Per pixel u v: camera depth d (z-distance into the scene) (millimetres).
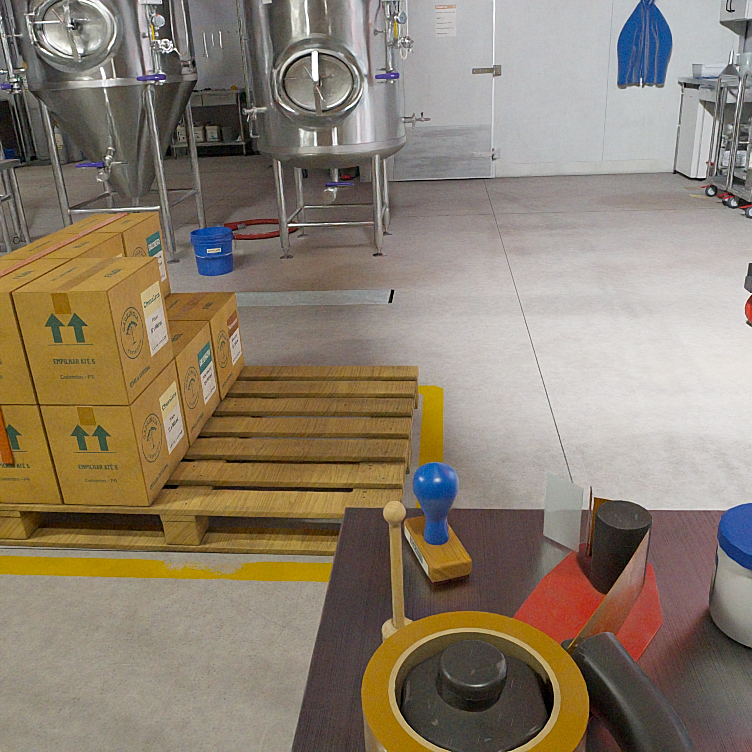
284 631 1739
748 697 402
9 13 10618
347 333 3594
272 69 4386
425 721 343
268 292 4295
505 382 2978
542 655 371
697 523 551
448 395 2892
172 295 2770
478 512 578
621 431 2556
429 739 335
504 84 7381
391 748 325
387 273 4545
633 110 7368
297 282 4458
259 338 3589
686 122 7063
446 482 491
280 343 3512
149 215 2632
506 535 549
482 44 7169
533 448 2478
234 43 10519
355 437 2350
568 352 3237
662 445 2453
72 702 1568
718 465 2320
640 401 2762
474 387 2949
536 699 352
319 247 5256
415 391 2655
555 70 7287
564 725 332
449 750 330
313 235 5623
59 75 4463
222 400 2614
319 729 398
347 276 4526
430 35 7179
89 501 2017
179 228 6117
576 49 7194
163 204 4887
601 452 2431
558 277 4295
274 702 1546
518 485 2272
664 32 6898
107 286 1794
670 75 7209
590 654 375
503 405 2787
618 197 6449
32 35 4386
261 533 2071
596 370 3044
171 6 4587
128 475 1968
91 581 1941
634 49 7036
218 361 2568
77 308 1787
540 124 7501
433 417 2724
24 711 1551
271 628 1750
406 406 2499
